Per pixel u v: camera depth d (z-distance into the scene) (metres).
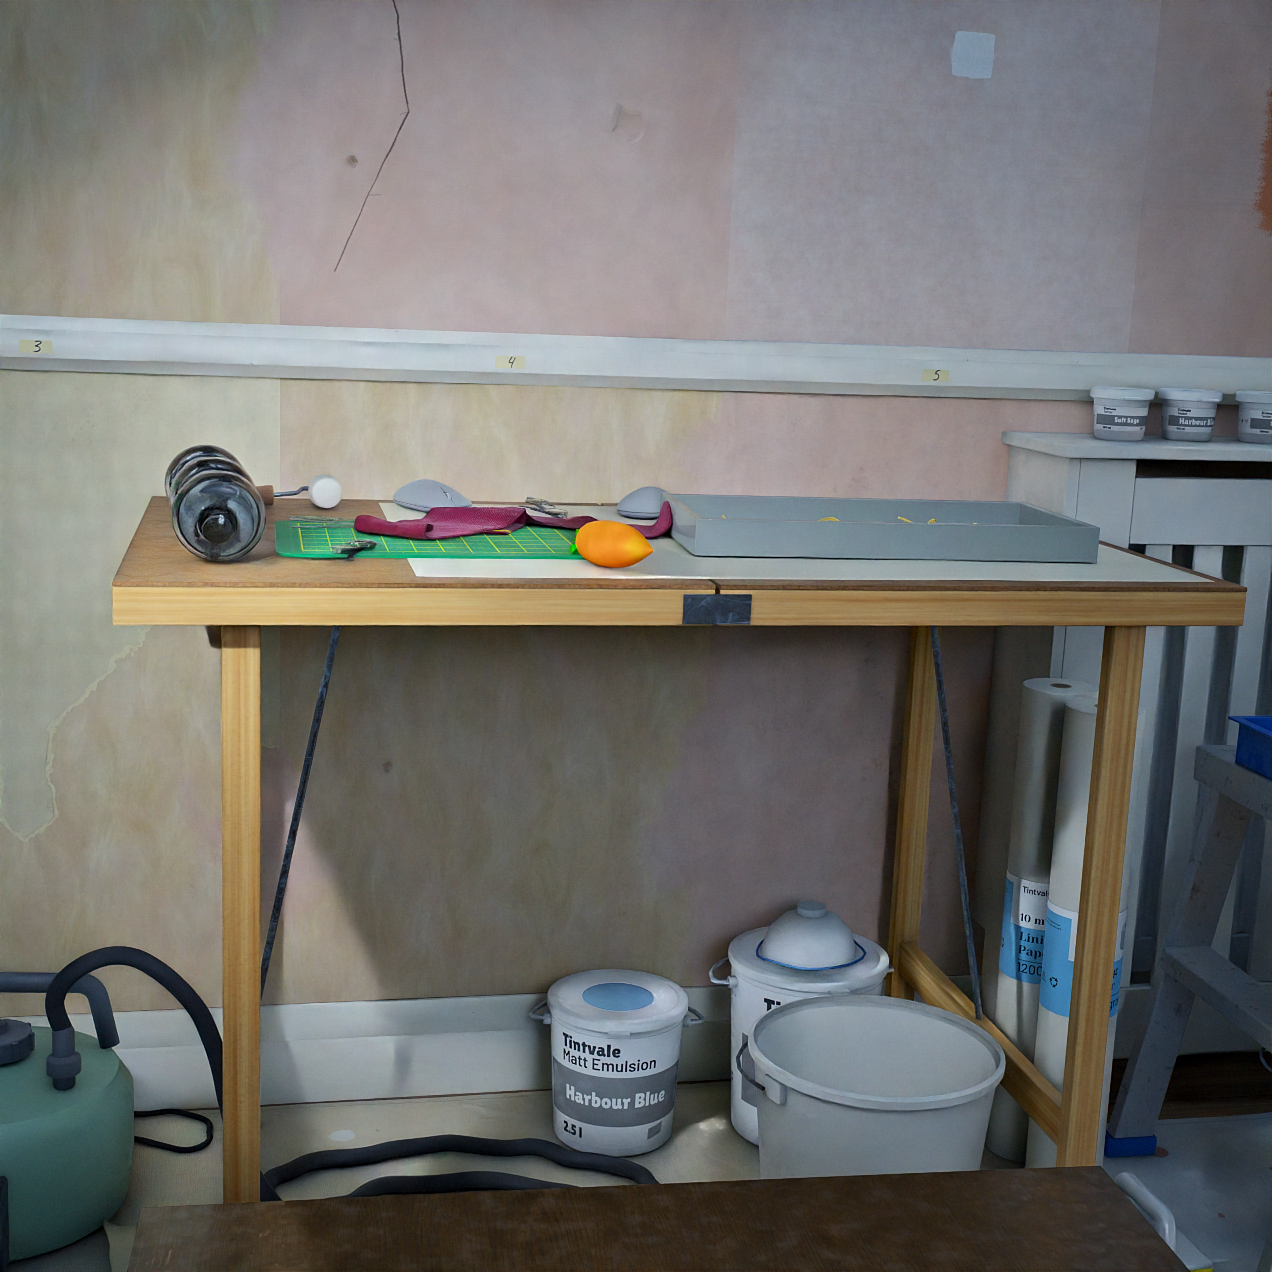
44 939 2.081
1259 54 2.170
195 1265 0.997
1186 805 2.164
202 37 1.923
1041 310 2.178
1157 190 2.177
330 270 1.997
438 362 2.020
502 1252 1.022
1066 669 2.092
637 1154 2.059
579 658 2.145
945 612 1.580
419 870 2.157
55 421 1.970
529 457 2.085
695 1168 2.038
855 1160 1.737
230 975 1.535
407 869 2.154
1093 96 2.138
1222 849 2.054
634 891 2.219
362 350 2.001
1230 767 1.947
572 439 2.091
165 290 1.966
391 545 1.654
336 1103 2.156
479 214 2.018
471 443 2.068
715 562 1.654
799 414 2.141
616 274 2.063
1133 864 2.165
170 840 2.088
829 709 2.224
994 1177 1.133
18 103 1.899
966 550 1.719
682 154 2.052
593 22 2.002
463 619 1.492
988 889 2.265
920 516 1.905
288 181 1.970
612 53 2.013
